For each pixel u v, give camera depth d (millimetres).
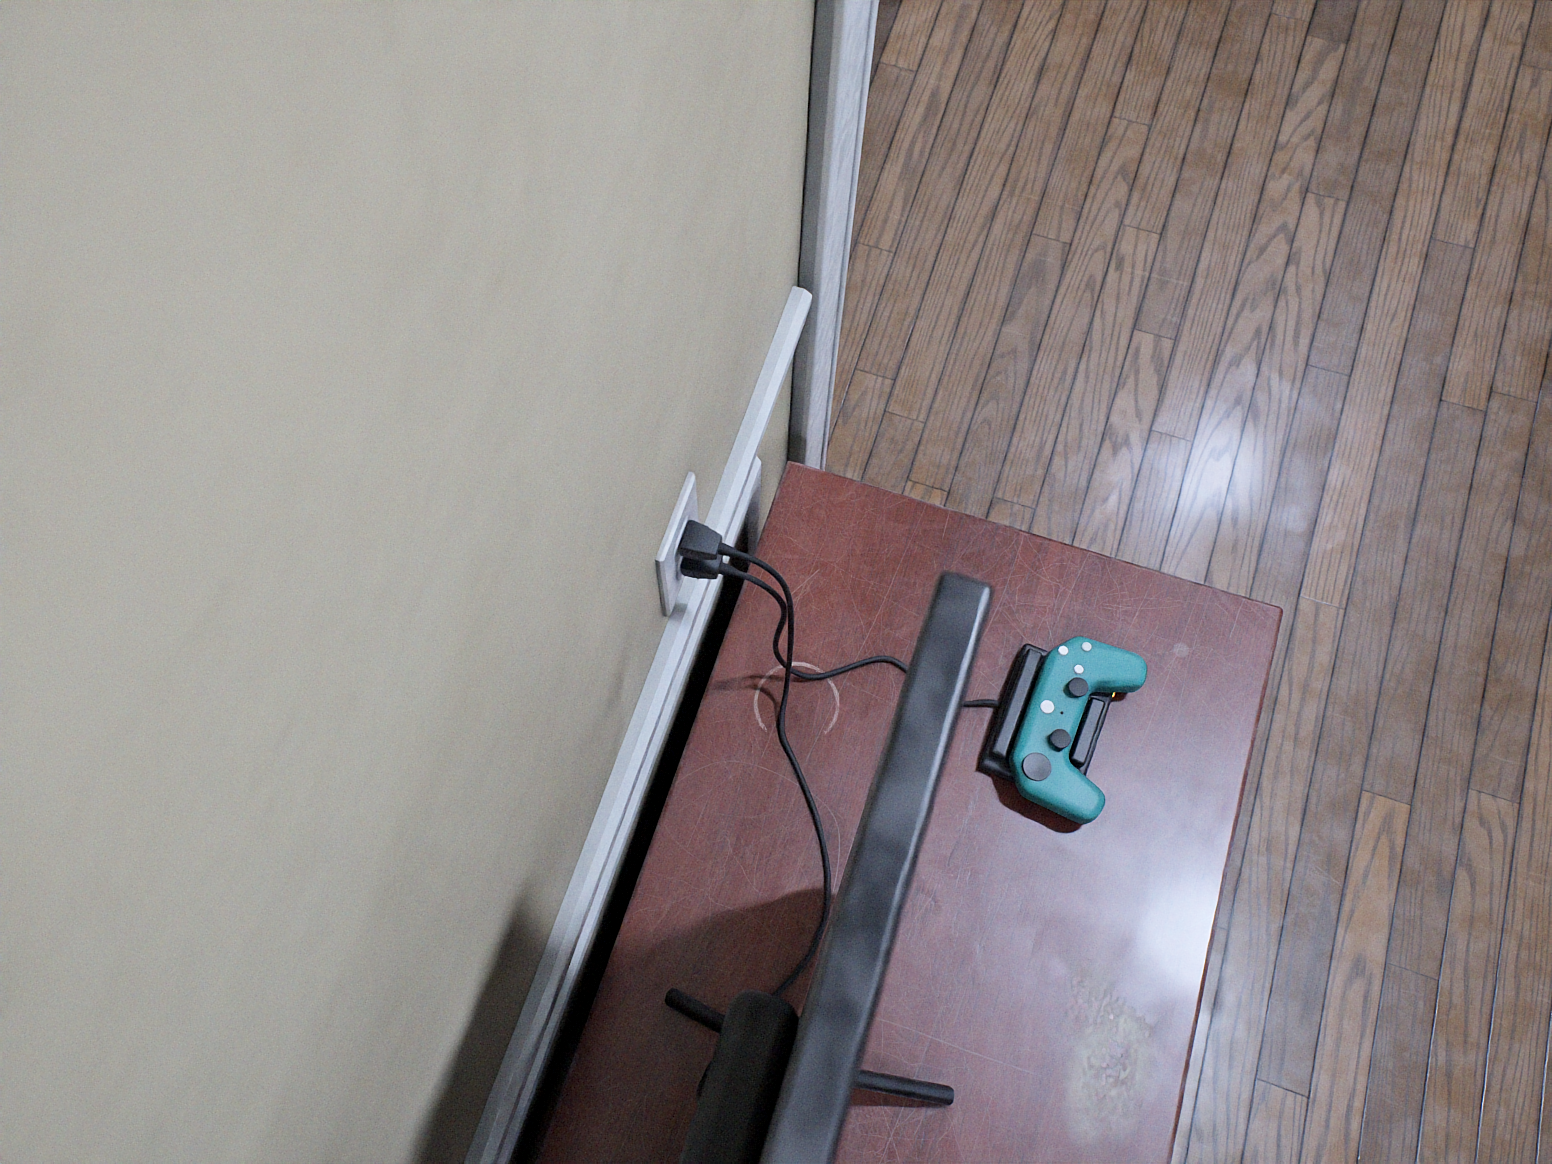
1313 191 2248
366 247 457
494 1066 1068
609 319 752
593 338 734
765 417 1281
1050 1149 1236
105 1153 484
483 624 698
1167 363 2147
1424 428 2114
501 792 834
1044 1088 1252
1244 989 1847
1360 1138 1793
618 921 1469
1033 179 2254
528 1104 1222
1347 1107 1804
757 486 1443
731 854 1315
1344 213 2235
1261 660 1383
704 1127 803
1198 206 2239
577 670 929
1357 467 2093
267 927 552
